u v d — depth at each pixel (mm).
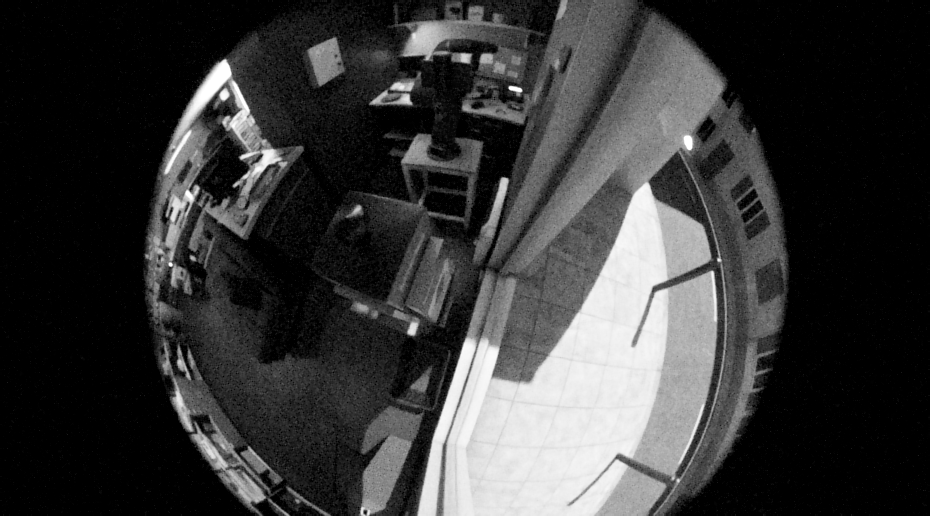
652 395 1253
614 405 1251
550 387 1319
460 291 1516
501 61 1066
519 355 1392
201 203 632
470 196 1233
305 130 772
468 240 1645
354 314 1408
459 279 1543
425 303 276
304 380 1186
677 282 1253
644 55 80
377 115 1291
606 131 267
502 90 1188
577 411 1249
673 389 1331
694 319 1640
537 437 1180
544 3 389
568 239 1714
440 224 1677
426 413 1221
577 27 141
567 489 950
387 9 499
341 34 447
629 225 1851
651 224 1912
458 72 591
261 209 697
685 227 2176
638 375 1336
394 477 654
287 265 1478
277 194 797
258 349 853
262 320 925
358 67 819
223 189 557
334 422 1106
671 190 2452
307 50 334
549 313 1499
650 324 1501
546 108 421
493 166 1627
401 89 1195
